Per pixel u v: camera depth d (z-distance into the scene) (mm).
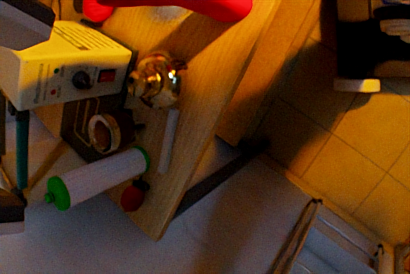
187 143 600
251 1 454
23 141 498
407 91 1069
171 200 664
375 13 563
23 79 398
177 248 787
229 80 518
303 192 1344
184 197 862
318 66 1257
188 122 586
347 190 1311
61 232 659
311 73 1282
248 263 843
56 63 439
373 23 944
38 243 599
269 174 1353
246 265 833
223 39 504
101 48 531
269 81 1175
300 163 1411
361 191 1275
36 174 648
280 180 1349
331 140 1304
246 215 1035
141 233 778
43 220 659
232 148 1414
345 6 965
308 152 1377
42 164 685
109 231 735
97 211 771
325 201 1343
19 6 53
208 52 526
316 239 989
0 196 55
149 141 656
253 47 487
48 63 425
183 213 915
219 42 510
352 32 979
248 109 1254
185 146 605
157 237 726
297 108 1356
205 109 558
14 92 413
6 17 51
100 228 729
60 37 505
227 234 916
